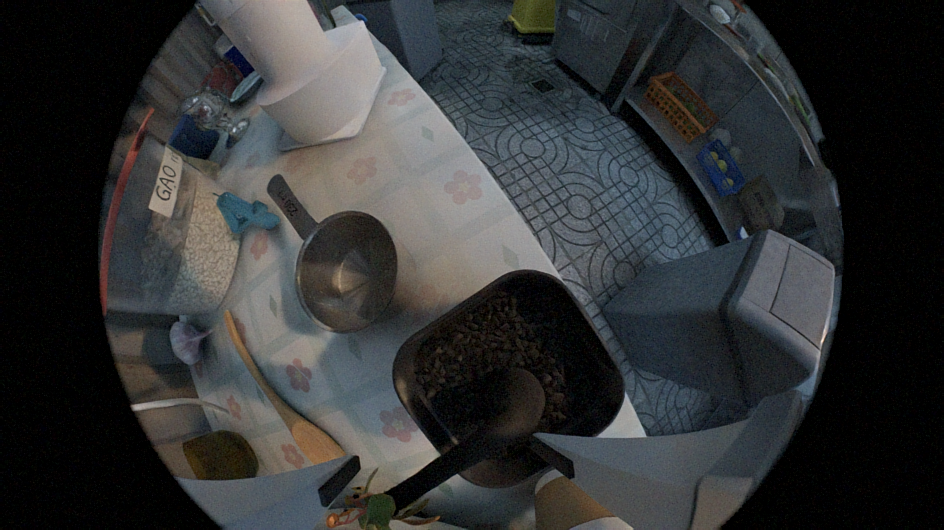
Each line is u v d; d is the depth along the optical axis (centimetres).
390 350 16.6
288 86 14.7
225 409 14.9
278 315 17.7
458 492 13.5
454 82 125.3
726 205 78.9
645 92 93.1
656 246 95.7
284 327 17.4
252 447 14.2
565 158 108.4
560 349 10.2
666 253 94.5
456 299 17.3
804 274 16.7
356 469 5.5
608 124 113.0
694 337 42.2
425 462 14.3
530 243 17.9
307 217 14.0
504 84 122.9
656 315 55.2
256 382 16.1
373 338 16.9
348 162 20.8
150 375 9.4
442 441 8.5
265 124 24.2
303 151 21.8
